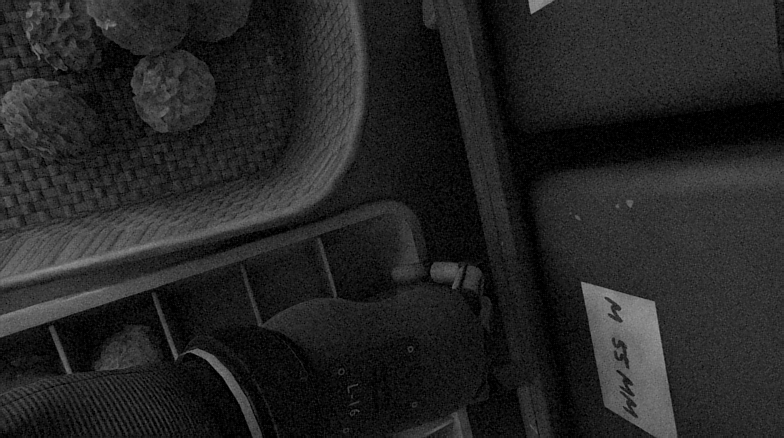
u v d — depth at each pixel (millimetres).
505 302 302
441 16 275
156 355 272
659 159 204
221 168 313
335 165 262
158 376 117
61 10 233
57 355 280
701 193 175
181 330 308
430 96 378
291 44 320
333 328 159
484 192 288
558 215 262
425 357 173
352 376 155
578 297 267
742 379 183
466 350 184
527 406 314
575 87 221
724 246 173
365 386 158
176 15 239
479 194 294
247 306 325
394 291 356
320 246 306
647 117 198
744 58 148
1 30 261
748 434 188
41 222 273
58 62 246
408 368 168
